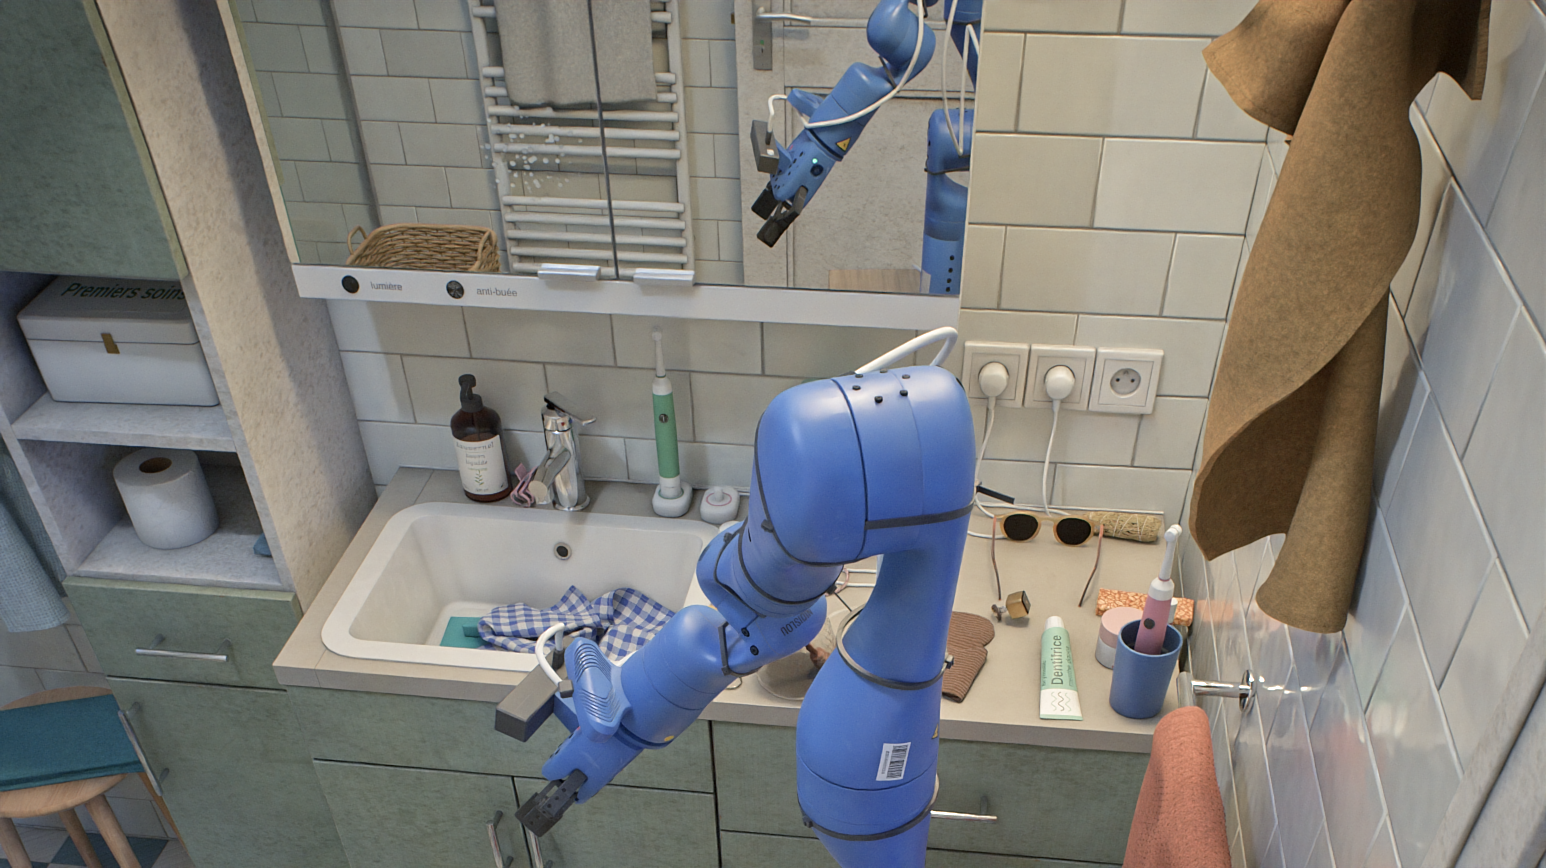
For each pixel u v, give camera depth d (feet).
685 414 6.170
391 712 5.597
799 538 2.278
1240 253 5.367
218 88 5.036
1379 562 3.279
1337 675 3.538
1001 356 5.758
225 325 5.214
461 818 6.004
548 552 6.262
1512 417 2.558
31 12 4.357
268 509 5.668
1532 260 2.534
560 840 6.024
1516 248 2.614
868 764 2.680
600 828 5.933
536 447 6.393
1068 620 5.655
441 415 6.339
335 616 5.688
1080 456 6.066
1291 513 3.765
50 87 4.502
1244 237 5.343
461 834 6.081
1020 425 5.997
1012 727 5.208
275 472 5.691
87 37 4.377
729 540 3.159
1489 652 2.569
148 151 4.668
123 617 6.119
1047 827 5.587
